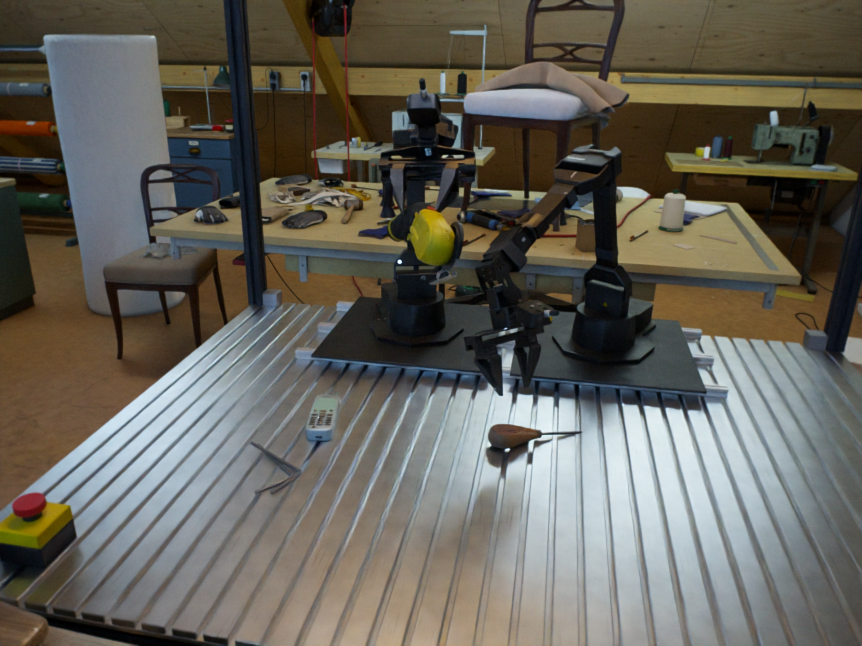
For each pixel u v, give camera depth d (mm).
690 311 4146
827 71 4410
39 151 7511
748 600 873
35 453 2657
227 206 2965
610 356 1472
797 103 4497
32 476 2516
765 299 2248
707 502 1061
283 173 7153
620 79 4695
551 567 944
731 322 3986
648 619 858
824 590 888
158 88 3796
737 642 810
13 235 3923
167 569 916
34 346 3590
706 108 4993
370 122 5896
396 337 1558
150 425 1260
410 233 1019
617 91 2579
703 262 2280
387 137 6104
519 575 929
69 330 3793
